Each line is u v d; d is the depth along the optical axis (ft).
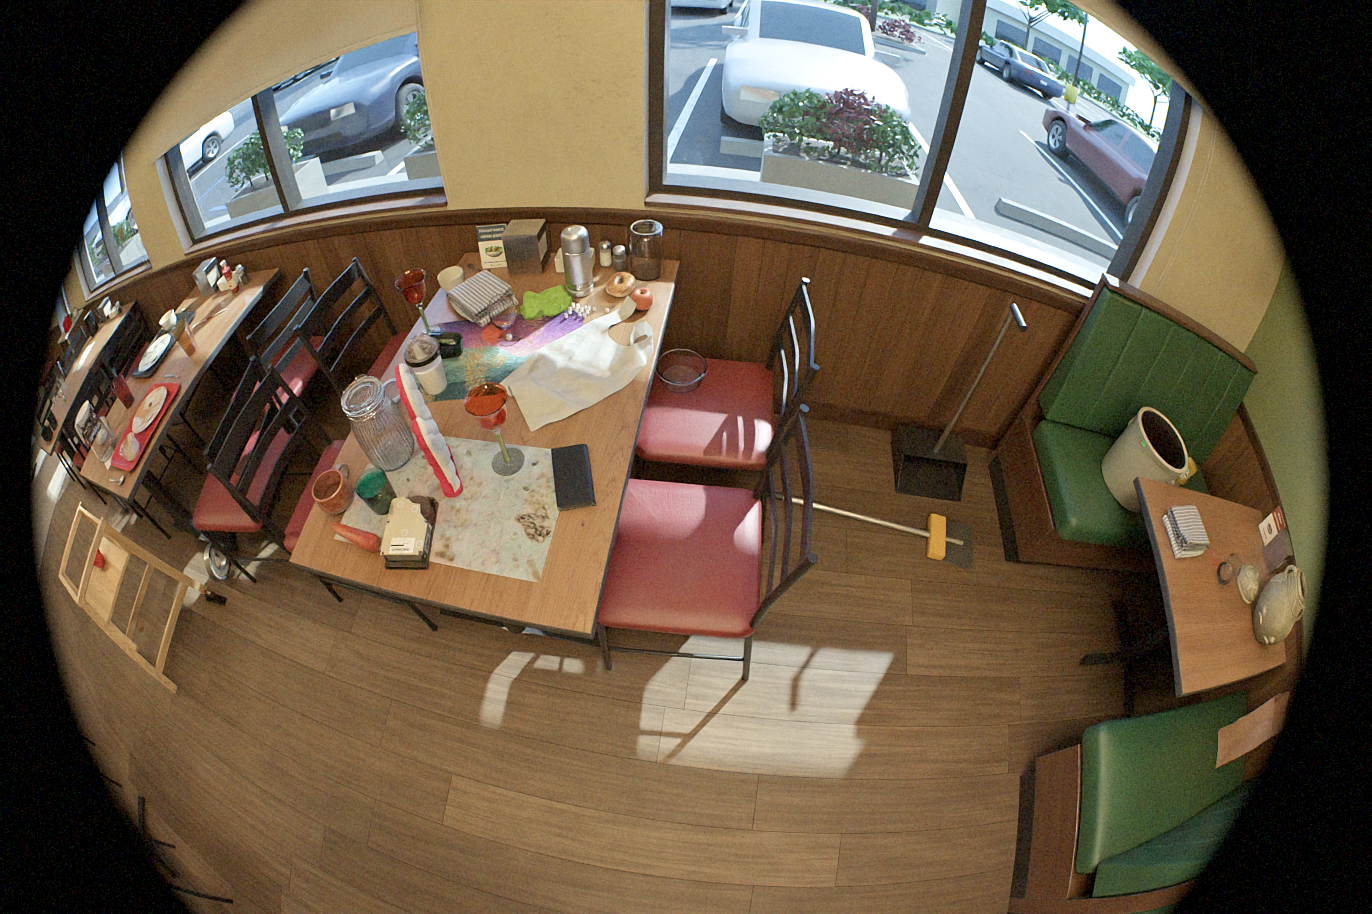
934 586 6.034
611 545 3.560
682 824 4.570
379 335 7.048
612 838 4.462
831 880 4.204
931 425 7.095
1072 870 3.061
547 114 4.277
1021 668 5.408
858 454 7.096
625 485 3.827
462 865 4.150
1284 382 3.223
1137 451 4.504
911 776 4.793
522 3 3.231
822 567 6.166
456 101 4.116
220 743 4.360
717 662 5.527
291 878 3.613
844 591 6.000
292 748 4.563
